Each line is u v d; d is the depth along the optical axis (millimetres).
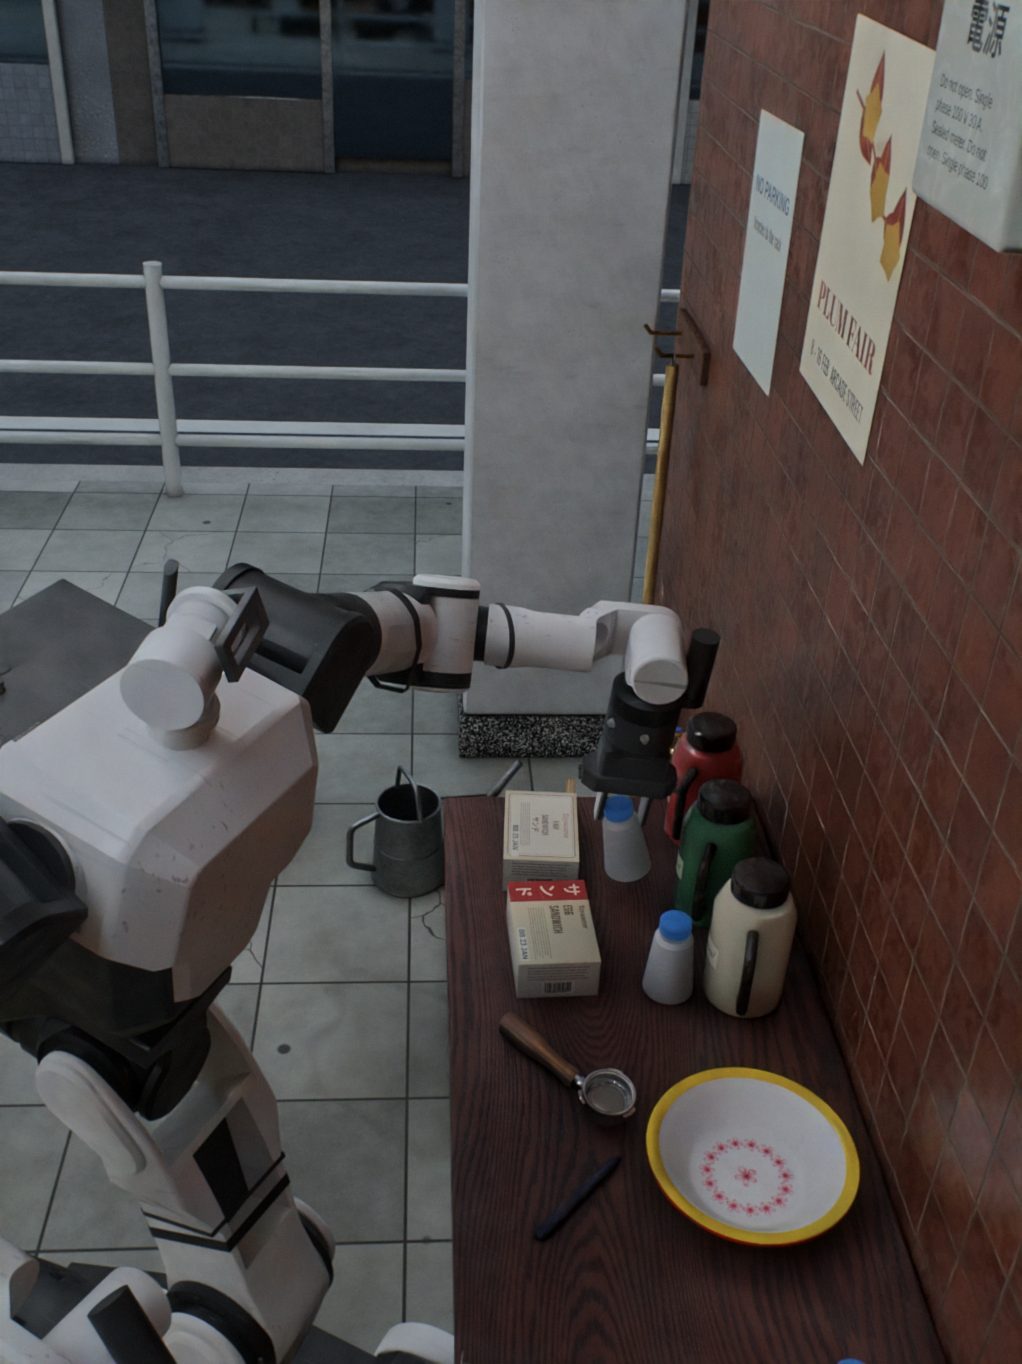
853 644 1526
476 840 1863
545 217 2739
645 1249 1327
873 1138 1451
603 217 2746
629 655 1584
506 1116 1459
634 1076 1515
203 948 1124
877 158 1450
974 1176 1187
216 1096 1394
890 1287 1303
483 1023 1573
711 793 1667
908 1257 1332
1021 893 1097
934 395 1288
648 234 2769
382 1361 1846
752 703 1989
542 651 1552
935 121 1029
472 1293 1278
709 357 2294
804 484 1724
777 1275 1309
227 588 1283
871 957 1460
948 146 1003
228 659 1023
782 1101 1448
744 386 2048
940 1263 1263
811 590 1691
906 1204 1352
